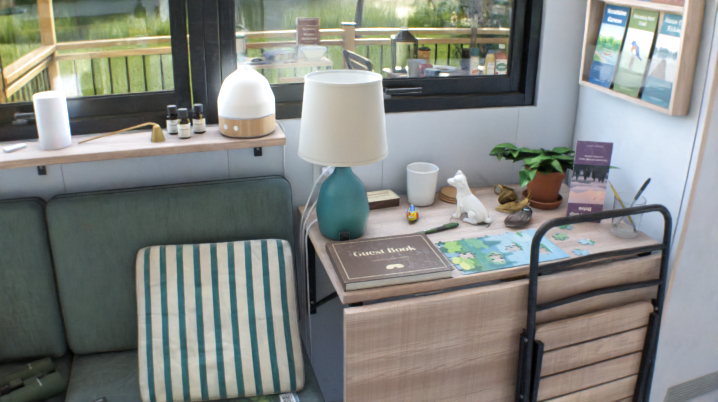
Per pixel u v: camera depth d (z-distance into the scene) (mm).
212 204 1374
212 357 1227
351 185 1310
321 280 1636
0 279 1249
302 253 1456
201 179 1433
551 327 1247
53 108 1183
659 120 1364
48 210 1270
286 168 1489
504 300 1217
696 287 1425
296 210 1538
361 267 1188
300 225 1462
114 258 1322
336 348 1736
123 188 1370
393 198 1521
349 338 1133
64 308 1315
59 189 1334
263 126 1300
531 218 1474
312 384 1311
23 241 1256
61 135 1212
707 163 1276
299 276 1611
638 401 1389
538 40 1589
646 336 1350
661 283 1317
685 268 1382
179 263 1300
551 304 1231
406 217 1472
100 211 1301
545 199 1525
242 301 1282
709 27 1179
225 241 1393
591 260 1256
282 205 1424
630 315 1317
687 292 1419
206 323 1251
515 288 1215
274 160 1472
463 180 1438
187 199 1356
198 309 1258
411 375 1216
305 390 1289
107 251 1316
